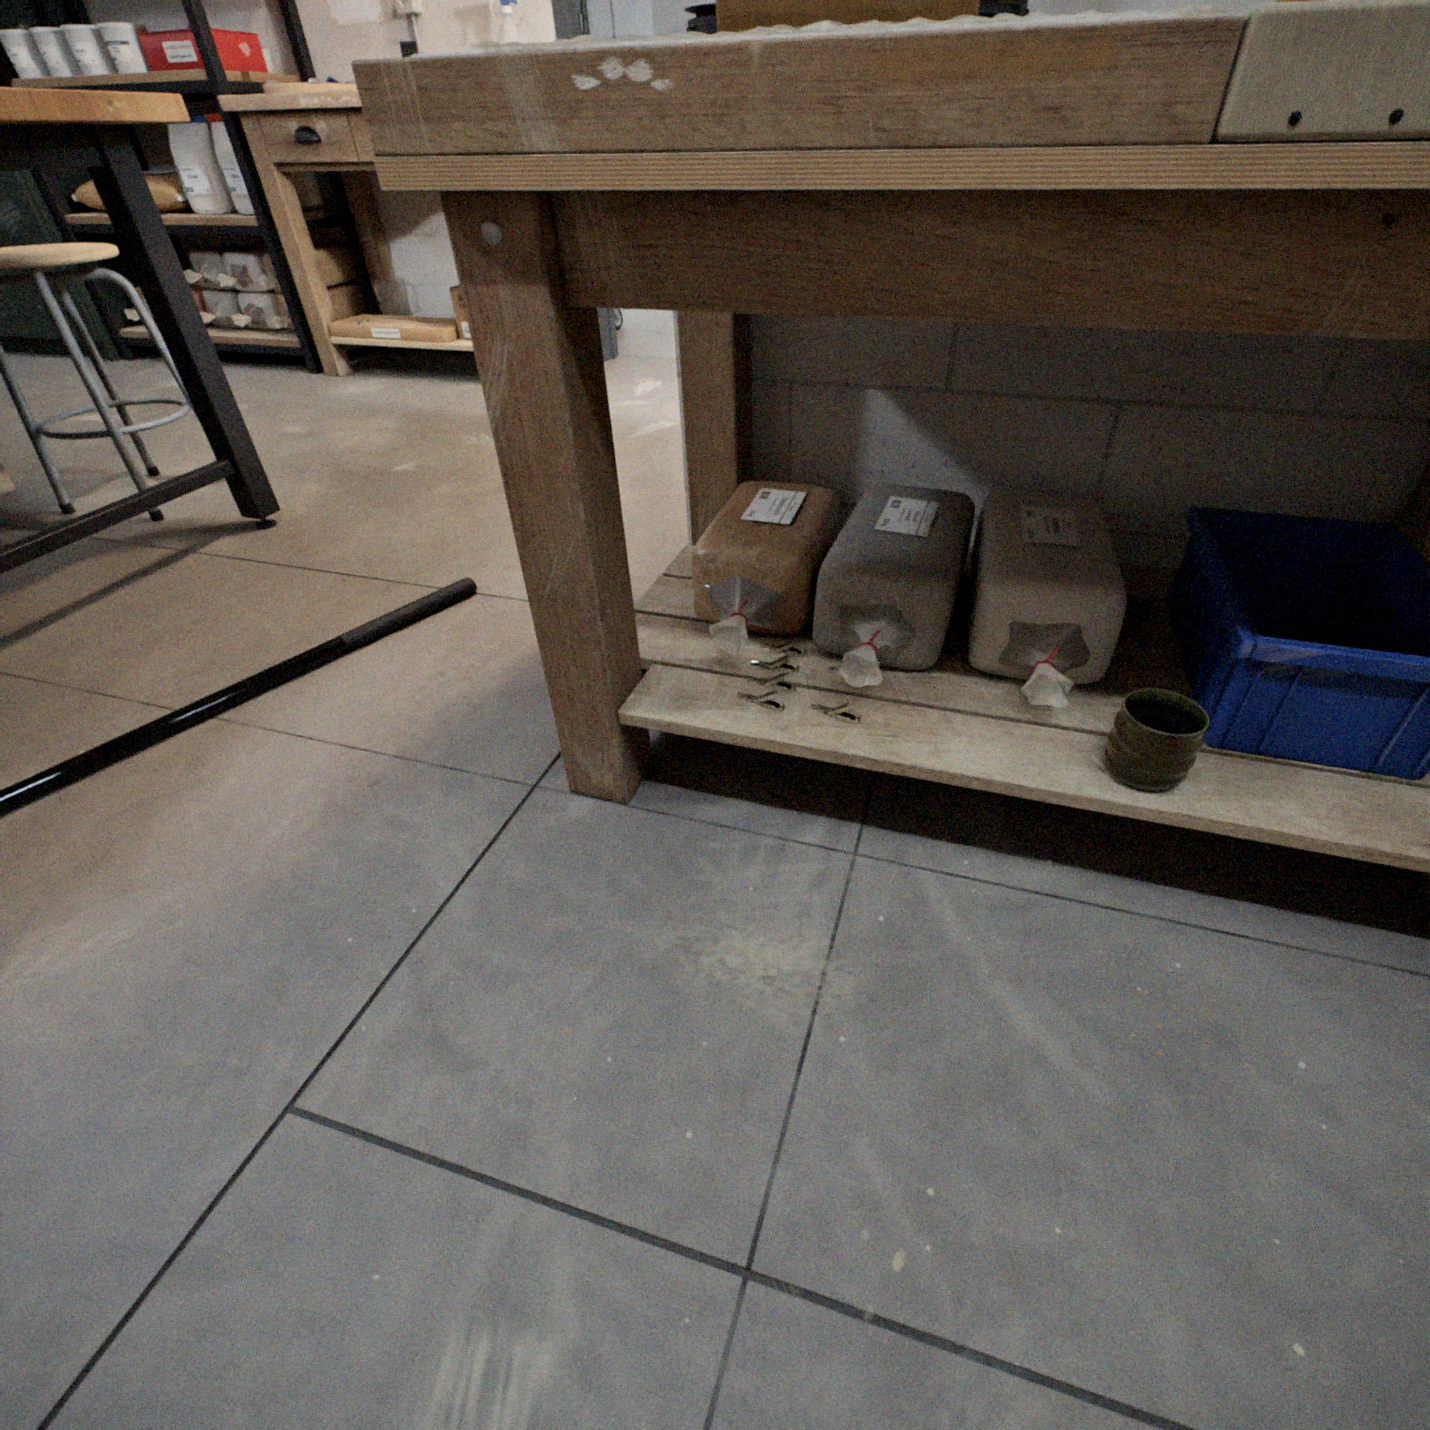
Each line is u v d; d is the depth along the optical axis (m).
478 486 1.983
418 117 0.575
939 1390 0.547
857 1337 0.572
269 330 3.070
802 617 1.036
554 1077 0.734
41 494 1.990
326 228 3.082
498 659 1.324
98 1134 0.699
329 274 2.984
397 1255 0.619
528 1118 0.704
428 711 1.207
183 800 1.052
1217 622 0.887
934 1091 0.717
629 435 2.299
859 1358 0.562
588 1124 0.698
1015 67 0.461
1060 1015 0.776
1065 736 0.882
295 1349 0.572
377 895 0.914
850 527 1.027
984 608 0.924
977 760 0.851
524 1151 0.681
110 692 1.263
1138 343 1.072
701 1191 0.653
